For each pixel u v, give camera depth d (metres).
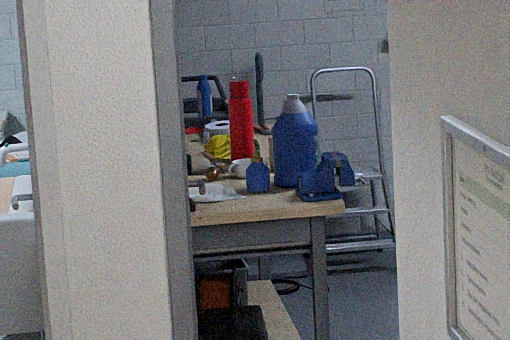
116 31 2.865
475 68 1.345
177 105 2.898
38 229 3.095
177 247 2.954
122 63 2.879
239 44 6.953
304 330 5.994
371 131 7.127
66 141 2.893
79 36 2.857
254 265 6.805
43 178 2.889
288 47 6.989
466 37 1.368
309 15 6.974
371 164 7.159
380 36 7.042
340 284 6.662
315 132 4.573
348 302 6.365
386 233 7.238
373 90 6.842
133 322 2.983
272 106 7.034
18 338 4.121
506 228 1.271
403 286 1.745
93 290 2.959
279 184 4.597
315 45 7.006
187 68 6.940
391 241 6.774
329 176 4.400
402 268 1.743
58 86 2.870
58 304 2.942
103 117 2.894
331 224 7.189
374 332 5.915
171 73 2.885
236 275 5.135
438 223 1.540
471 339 1.424
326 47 7.015
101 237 2.940
